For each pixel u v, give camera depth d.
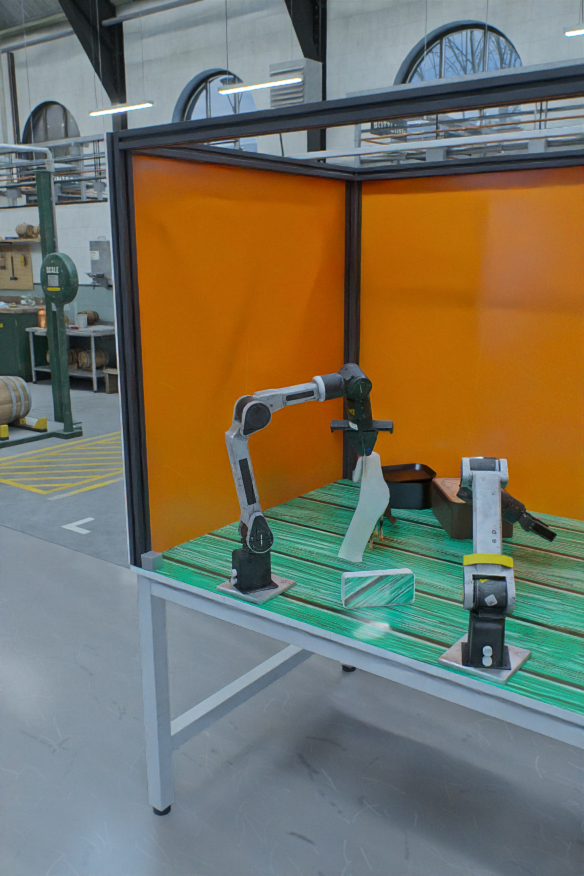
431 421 2.530
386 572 1.735
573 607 1.733
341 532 2.208
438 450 2.534
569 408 2.255
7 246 10.140
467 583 1.465
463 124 8.028
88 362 8.887
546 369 2.273
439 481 2.322
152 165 1.868
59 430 6.628
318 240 2.439
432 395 2.510
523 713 1.404
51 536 4.264
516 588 1.833
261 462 2.359
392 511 2.387
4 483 5.266
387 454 2.654
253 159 2.104
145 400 1.951
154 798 2.127
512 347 2.322
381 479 1.972
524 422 2.343
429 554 2.043
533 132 1.857
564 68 1.153
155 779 2.108
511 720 1.422
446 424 2.500
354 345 2.612
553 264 2.206
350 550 1.987
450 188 2.345
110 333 8.739
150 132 1.668
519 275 2.269
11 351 9.383
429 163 2.328
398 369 2.567
